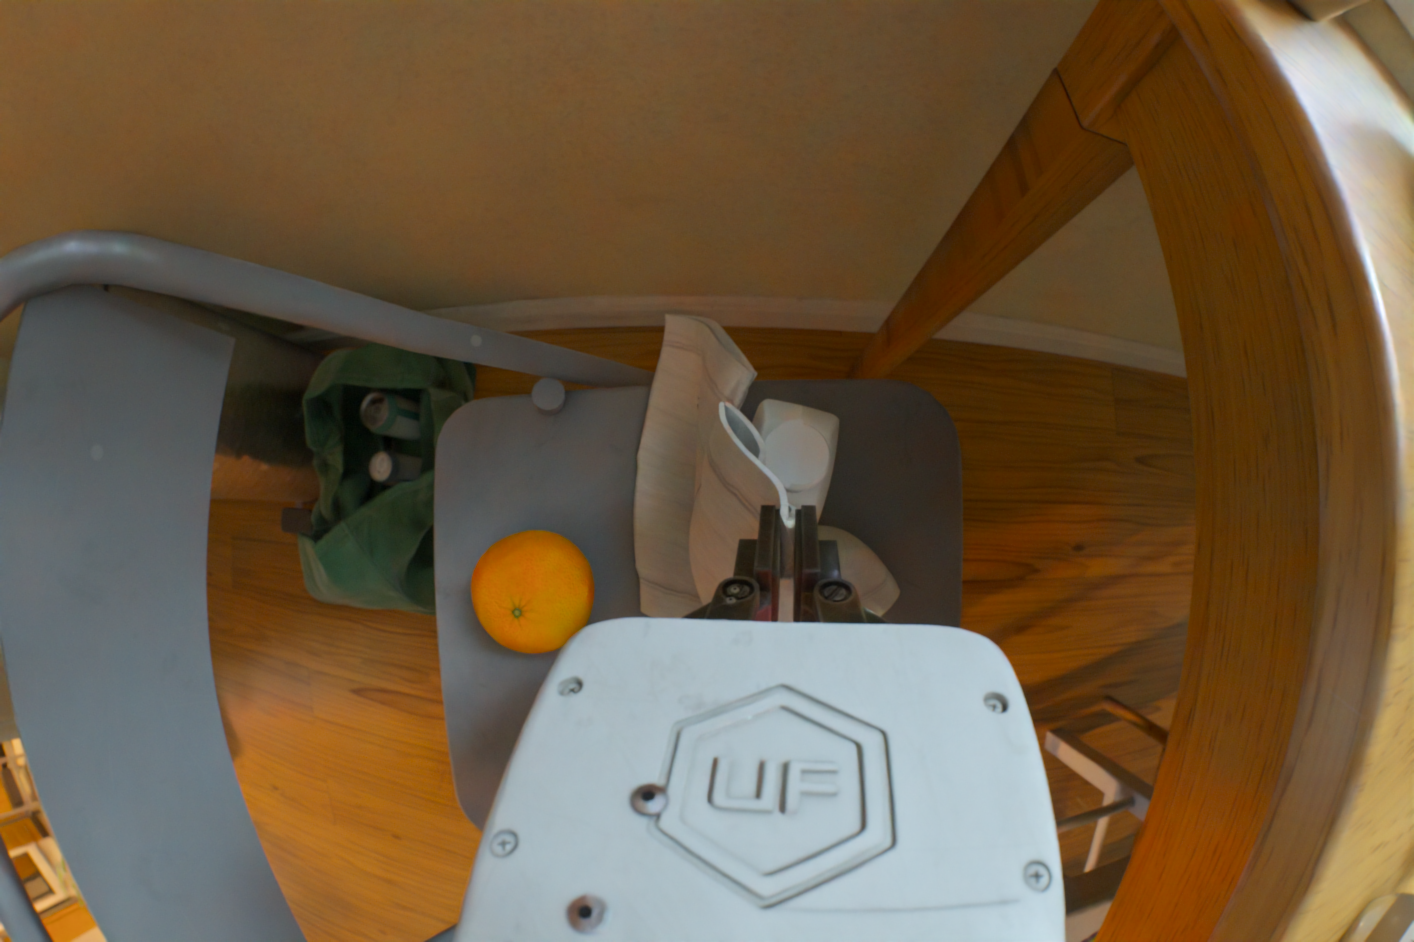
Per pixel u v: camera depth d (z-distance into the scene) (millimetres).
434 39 234
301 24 181
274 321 705
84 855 72
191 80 181
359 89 263
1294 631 78
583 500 339
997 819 60
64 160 165
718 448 206
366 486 742
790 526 165
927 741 75
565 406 343
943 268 365
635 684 94
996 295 606
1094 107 144
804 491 224
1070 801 705
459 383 739
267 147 294
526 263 606
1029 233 265
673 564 326
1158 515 717
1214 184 97
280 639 845
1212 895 75
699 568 246
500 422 346
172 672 157
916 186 404
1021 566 741
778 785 72
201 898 123
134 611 138
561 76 291
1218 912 69
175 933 96
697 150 387
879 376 669
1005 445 752
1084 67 139
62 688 91
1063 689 722
